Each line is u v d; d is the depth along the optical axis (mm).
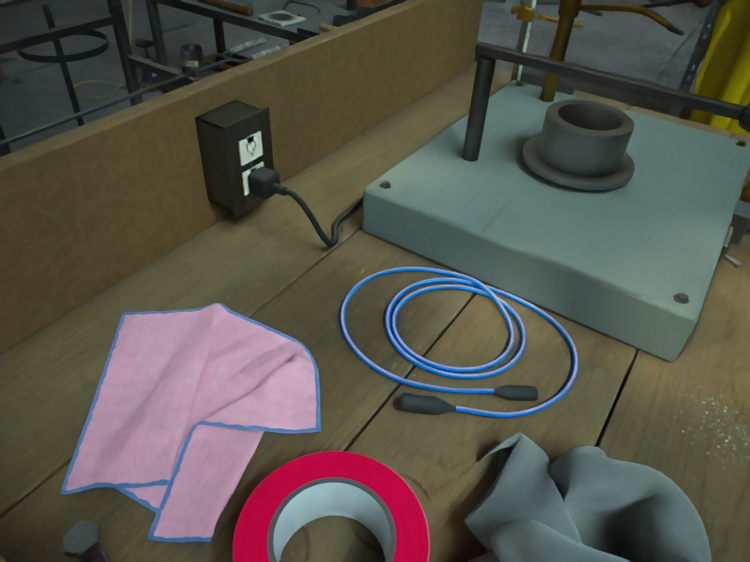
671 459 492
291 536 426
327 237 714
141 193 610
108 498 442
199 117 631
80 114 1506
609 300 576
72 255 568
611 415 526
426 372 554
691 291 564
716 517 453
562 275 592
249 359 553
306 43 752
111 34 3790
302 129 800
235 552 367
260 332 581
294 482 406
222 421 486
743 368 577
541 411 524
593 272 580
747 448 504
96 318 588
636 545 396
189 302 613
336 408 516
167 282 636
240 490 452
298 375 531
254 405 500
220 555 413
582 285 585
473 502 453
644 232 639
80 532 323
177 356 548
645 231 641
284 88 736
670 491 388
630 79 597
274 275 654
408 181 700
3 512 431
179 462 465
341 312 604
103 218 582
